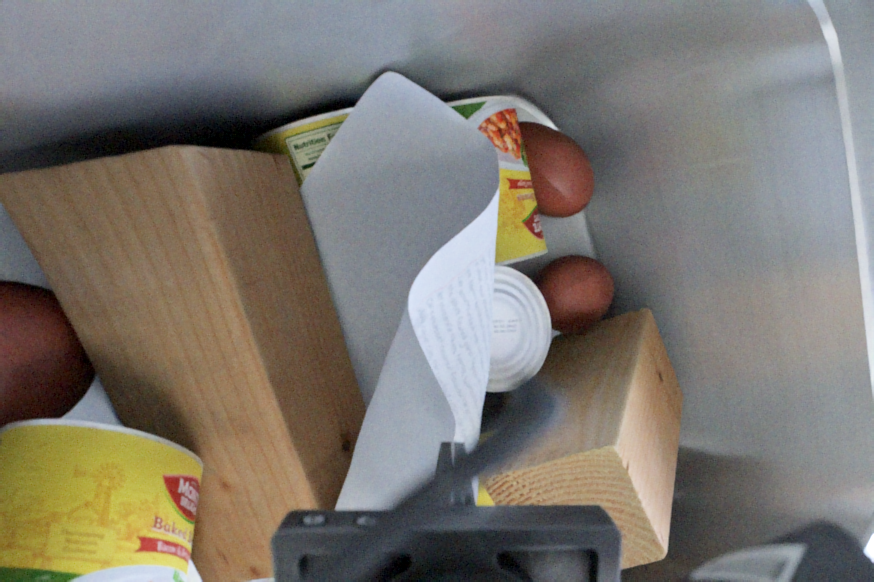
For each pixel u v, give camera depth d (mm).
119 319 280
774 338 505
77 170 253
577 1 285
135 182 256
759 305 497
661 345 548
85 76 201
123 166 253
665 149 469
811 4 343
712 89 420
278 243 313
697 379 577
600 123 488
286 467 316
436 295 304
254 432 307
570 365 491
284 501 324
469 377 348
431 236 365
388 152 339
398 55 286
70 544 240
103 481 251
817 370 497
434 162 349
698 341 553
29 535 235
